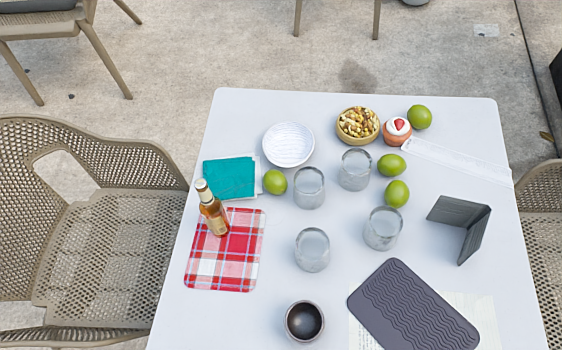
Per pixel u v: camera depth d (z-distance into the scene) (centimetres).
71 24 178.8
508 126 196.1
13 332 103.2
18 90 220.9
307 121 111.0
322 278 88.8
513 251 90.3
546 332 108.9
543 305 112.3
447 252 90.7
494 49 221.5
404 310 84.2
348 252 91.5
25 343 93.2
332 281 88.4
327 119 111.0
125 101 214.7
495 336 81.9
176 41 236.3
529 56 218.3
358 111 103.9
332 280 88.5
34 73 226.8
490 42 224.2
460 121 108.6
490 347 81.0
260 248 92.6
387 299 85.5
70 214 132.1
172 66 226.4
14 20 184.3
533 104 201.9
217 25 241.9
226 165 103.3
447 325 82.6
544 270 117.8
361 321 83.5
